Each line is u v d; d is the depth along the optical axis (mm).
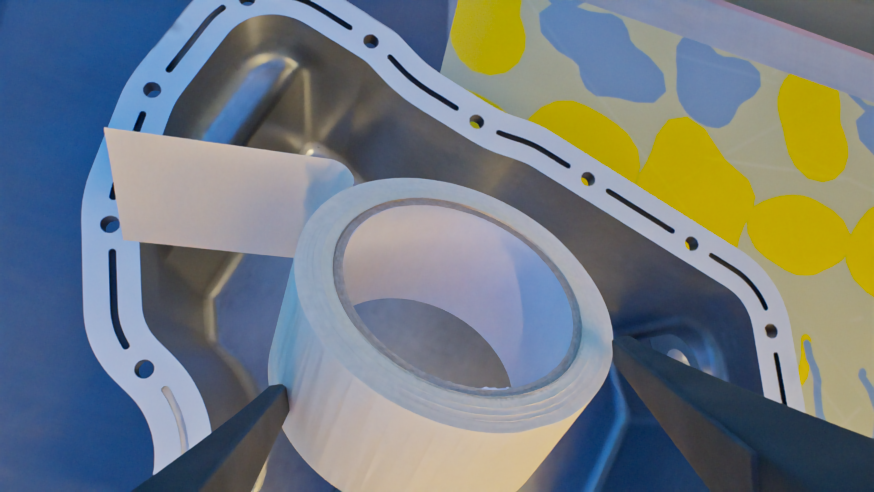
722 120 499
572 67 480
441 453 154
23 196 384
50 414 364
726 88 506
